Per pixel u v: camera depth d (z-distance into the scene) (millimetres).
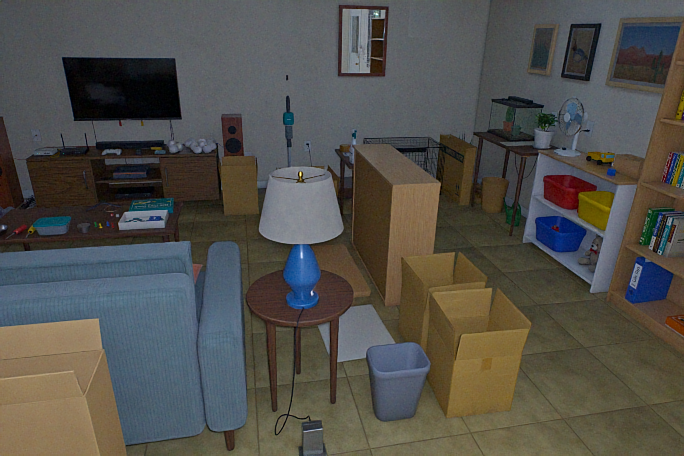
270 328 1970
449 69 5104
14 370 1394
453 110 5293
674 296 2945
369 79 4971
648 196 2848
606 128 3464
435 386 2262
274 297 1998
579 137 3746
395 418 2115
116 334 1572
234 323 1759
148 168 4585
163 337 1613
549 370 2464
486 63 5073
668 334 2695
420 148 4844
